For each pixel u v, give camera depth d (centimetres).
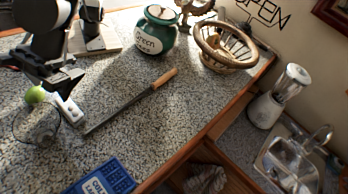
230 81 75.8
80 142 41.1
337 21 75.9
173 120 54.6
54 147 38.0
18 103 42.0
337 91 88.7
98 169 37.3
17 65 27.5
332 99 91.4
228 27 88.7
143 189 37.6
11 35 57.1
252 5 108.9
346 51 81.3
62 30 27.5
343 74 84.8
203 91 67.2
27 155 34.8
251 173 75.4
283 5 96.7
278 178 91.2
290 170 95.2
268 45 109.6
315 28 88.7
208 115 59.8
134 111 52.8
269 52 105.9
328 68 89.2
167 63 72.5
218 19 104.7
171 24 64.4
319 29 87.4
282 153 97.0
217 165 84.4
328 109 94.1
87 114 47.2
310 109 101.5
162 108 56.6
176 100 60.6
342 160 94.4
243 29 102.6
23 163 33.5
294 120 108.8
